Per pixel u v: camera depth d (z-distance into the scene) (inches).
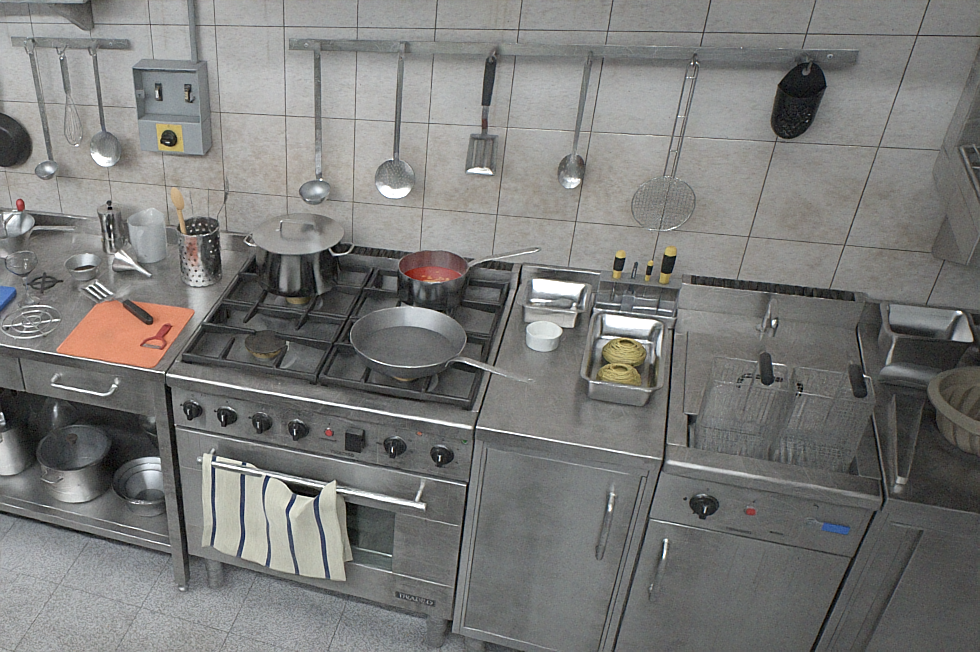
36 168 128.49
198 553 120.65
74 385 114.09
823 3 85.68
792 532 85.26
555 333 101.20
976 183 77.78
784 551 86.62
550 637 103.91
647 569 93.89
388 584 109.63
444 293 104.55
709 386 84.31
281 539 107.61
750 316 101.06
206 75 113.97
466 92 102.90
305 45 106.31
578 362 98.14
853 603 87.59
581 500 92.61
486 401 94.82
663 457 87.12
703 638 95.62
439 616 109.03
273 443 105.40
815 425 80.93
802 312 98.65
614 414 91.10
